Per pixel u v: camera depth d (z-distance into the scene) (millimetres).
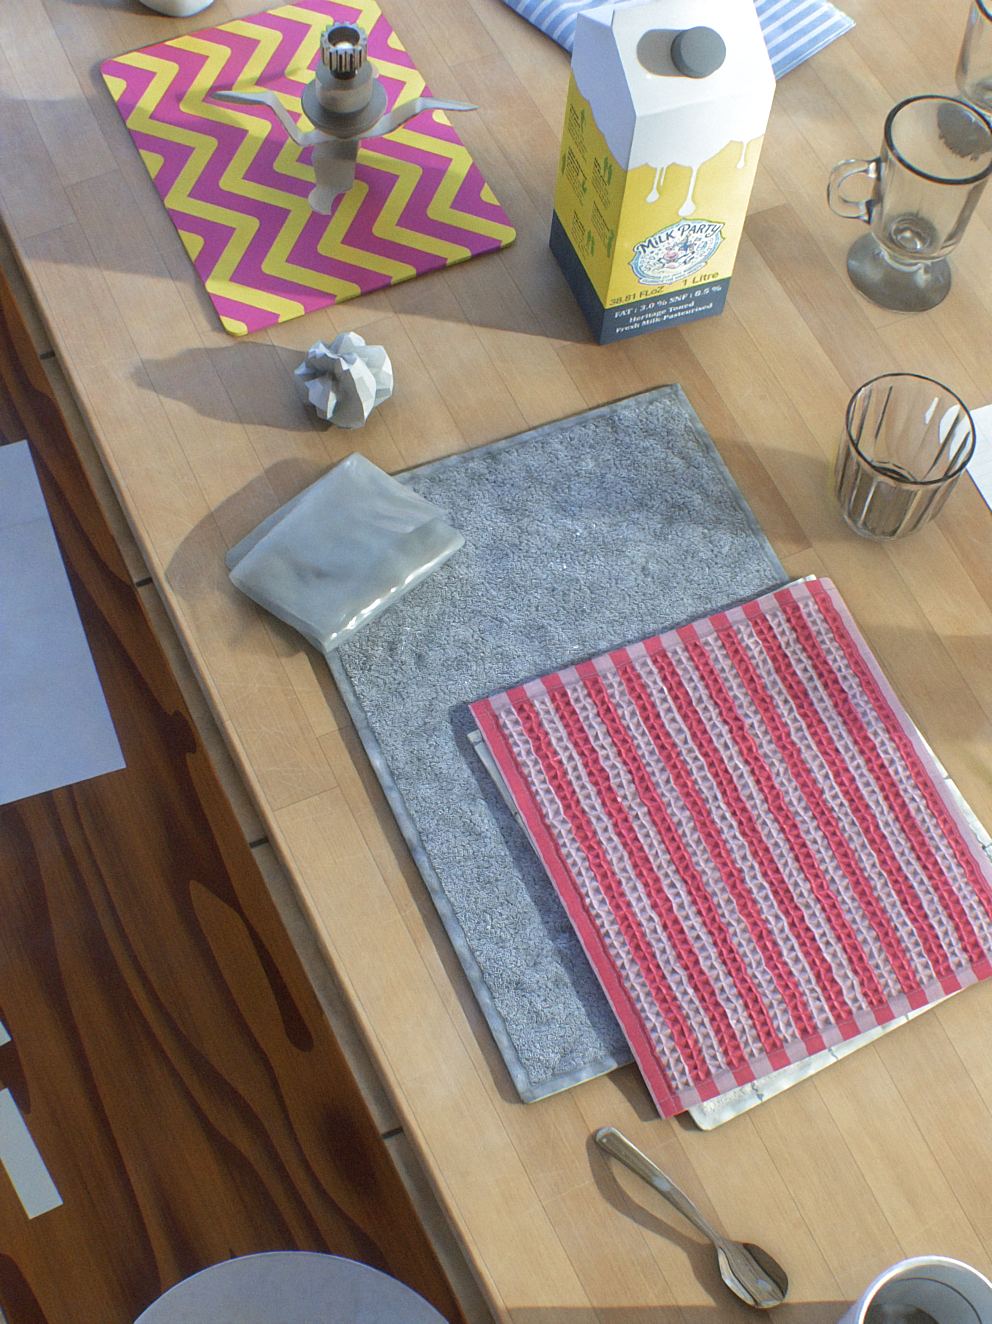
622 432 1333
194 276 1379
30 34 1479
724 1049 1139
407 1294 1282
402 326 1368
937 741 1246
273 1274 1286
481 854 1191
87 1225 1353
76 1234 1349
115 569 1591
